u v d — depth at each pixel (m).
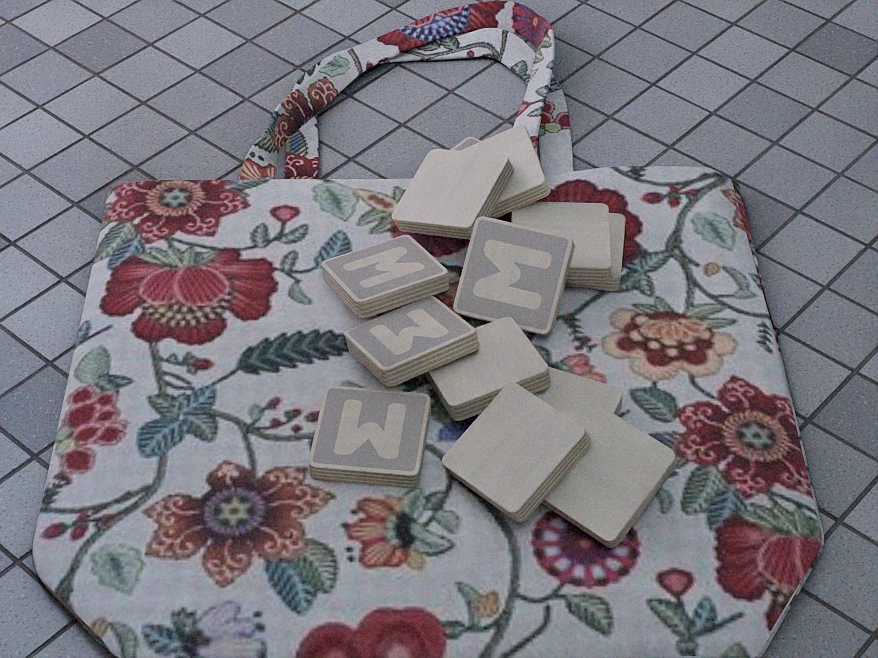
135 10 1.202
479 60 1.154
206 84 1.133
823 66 1.149
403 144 1.083
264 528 0.821
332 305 0.943
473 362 0.880
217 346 0.918
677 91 1.127
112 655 0.786
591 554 0.810
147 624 0.781
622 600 0.790
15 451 0.883
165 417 0.878
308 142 1.078
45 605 0.808
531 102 1.093
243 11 1.201
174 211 1.004
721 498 0.836
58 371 0.929
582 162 1.069
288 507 0.831
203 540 0.816
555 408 0.829
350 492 0.838
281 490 0.840
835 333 0.950
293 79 1.137
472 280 0.924
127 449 0.860
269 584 0.795
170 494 0.838
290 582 0.796
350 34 1.180
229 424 0.874
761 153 1.077
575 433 0.815
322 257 0.974
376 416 0.861
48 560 0.812
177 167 1.064
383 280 0.924
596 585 0.796
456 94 1.126
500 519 0.825
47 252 1.003
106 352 0.915
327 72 1.120
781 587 0.800
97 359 0.912
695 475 0.848
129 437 0.867
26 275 0.987
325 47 1.166
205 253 0.975
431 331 0.888
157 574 0.800
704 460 0.855
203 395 0.890
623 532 0.807
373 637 0.777
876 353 0.938
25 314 0.962
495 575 0.799
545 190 0.961
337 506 0.831
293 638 0.776
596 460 0.822
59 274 0.988
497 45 1.150
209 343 0.920
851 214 1.029
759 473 0.849
